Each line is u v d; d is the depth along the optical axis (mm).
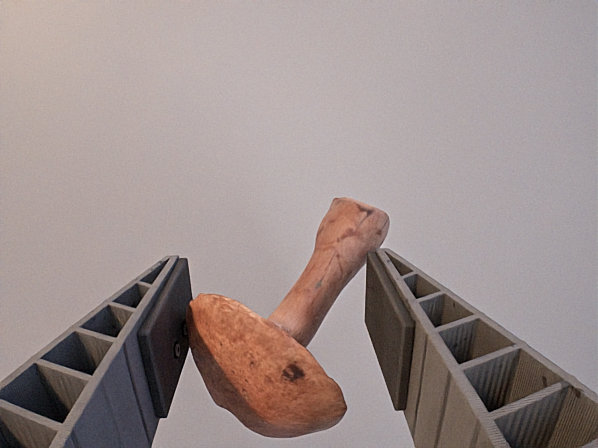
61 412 53
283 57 249
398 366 68
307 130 258
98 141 238
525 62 275
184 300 89
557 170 291
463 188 279
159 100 241
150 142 244
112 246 248
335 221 96
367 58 257
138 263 252
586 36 281
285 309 87
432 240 281
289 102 253
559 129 287
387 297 76
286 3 244
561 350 316
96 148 239
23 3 216
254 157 255
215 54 242
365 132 263
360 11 252
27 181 233
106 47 231
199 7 236
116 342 58
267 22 244
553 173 290
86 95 233
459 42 265
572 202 297
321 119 258
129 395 58
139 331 64
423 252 281
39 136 231
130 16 230
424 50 262
